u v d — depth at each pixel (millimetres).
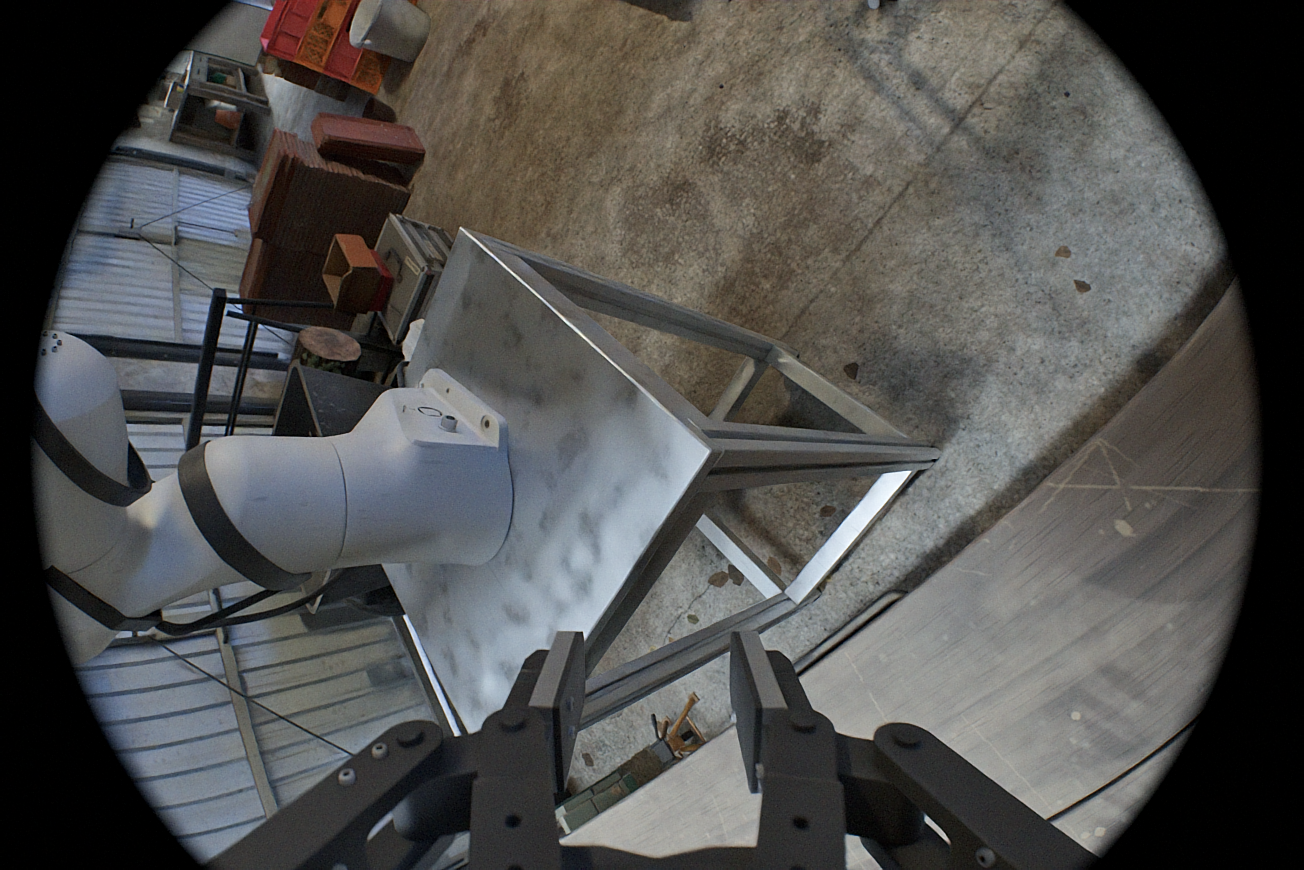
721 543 1120
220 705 1643
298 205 2088
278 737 1691
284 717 1693
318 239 2258
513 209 1829
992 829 69
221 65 4732
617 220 1510
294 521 357
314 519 368
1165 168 718
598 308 696
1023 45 851
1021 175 876
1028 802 233
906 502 1014
